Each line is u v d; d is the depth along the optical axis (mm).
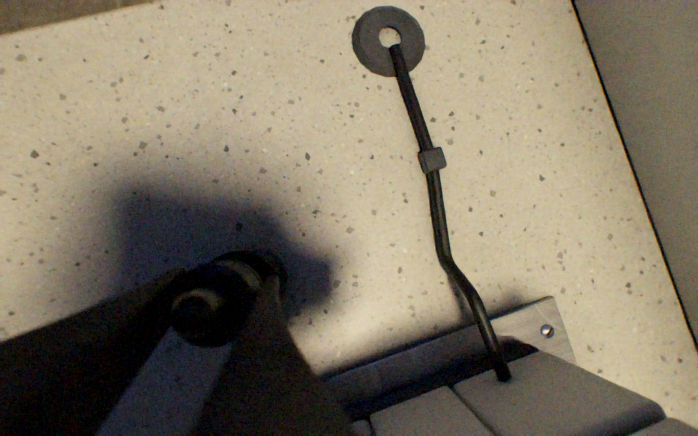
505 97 190
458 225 182
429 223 180
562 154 191
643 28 166
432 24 189
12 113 164
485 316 150
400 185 180
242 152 174
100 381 71
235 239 170
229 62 176
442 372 172
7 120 164
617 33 178
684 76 156
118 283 163
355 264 175
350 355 171
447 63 188
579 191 190
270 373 66
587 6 189
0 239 160
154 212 167
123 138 169
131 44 172
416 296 177
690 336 190
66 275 161
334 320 172
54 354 65
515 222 185
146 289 91
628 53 176
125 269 164
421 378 171
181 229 168
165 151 170
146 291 90
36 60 167
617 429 104
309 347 170
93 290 162
